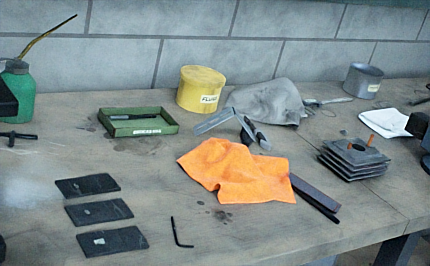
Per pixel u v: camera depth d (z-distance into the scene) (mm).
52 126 1187
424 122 1468
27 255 848
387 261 1342
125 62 1427
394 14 1901
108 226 950
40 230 902
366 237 1130
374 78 1736
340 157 1290
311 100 1616
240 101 1488
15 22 1228
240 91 1502
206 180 1135
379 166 1302
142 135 1238
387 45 1963
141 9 1378
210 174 1158
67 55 1332
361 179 1302
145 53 1446
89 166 1090
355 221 1142
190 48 1515
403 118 1649
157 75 1500
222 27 1538
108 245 900
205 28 1509
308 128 1477
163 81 1520
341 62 1876
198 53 1537
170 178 1120
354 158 1265
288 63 1743
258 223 1058
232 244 985
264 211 1097
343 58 1871
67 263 853
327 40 1787
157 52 1464
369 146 1326
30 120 1187
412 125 1497
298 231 1065
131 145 1195
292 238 1042
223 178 1159
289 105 1513
